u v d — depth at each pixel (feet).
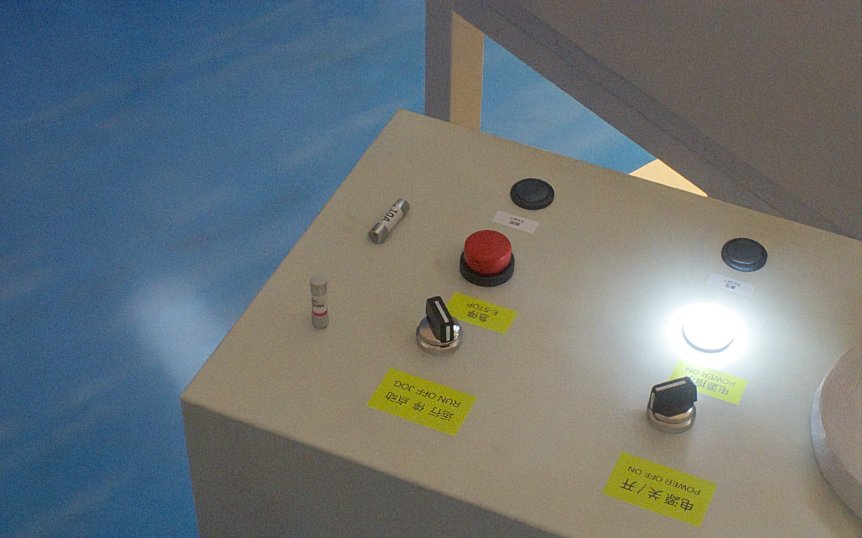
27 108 9.201
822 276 3.472
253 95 9.325
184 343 7.868
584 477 3.068
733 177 5.029
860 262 3.505
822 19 4.414
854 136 4.505
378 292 3.422
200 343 7.869
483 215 3.601
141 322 7.967
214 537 3.479
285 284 3.436
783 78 4.634
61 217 8.525
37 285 8.146
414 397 3.207
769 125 4.766
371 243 3.531
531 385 3.236
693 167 5.221
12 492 7.180
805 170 4.724
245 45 9.683
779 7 4.527
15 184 8.714
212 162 8.877
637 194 3.659
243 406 3.187
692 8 4.819
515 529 3.020
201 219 8.532
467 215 3.601
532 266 3.484
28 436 7.419
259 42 9.708
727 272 3.478
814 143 4.645
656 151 5.341
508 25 5.716
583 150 9.008
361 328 3.345
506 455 3.105
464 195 3.649
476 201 3.635
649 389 3.232
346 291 3.423
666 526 2.987
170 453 7.359
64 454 7.344
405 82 9.441
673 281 3.456
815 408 3.112
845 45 4.387
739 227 3.582
